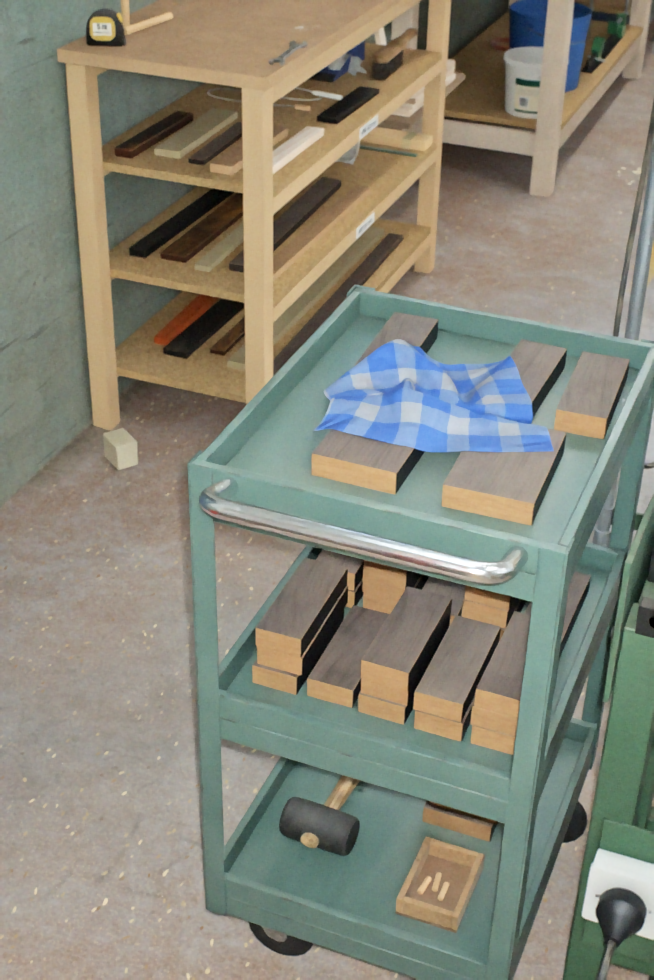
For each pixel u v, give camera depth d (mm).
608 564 1975
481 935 1845
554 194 4503
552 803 2047
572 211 4385
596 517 1567
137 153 2950
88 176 2892
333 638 1805
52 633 2605
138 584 2736
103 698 2458
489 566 1362
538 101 4335
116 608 2671
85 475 3059
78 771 2308
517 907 1683
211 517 1557
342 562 1896
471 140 4500
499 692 1639
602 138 4967
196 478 1537
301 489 1495
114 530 2887
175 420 3263
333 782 2075
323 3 3089
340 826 1929
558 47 4226
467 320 1867
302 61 2765
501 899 1687
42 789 2272
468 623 1791
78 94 2804
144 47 2777
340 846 1925
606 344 1808
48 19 2712
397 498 1547
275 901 1856
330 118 3138
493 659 1689
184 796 2266
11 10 2593
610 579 1910
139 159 2931
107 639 2594
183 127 3104
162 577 2756
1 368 2836
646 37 5533
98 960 1993
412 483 1573
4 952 2001
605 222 4316
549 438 1603
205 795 1797
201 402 3336
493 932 1722
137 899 2087
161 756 2341
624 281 1888
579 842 2198
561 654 1830
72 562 2792
